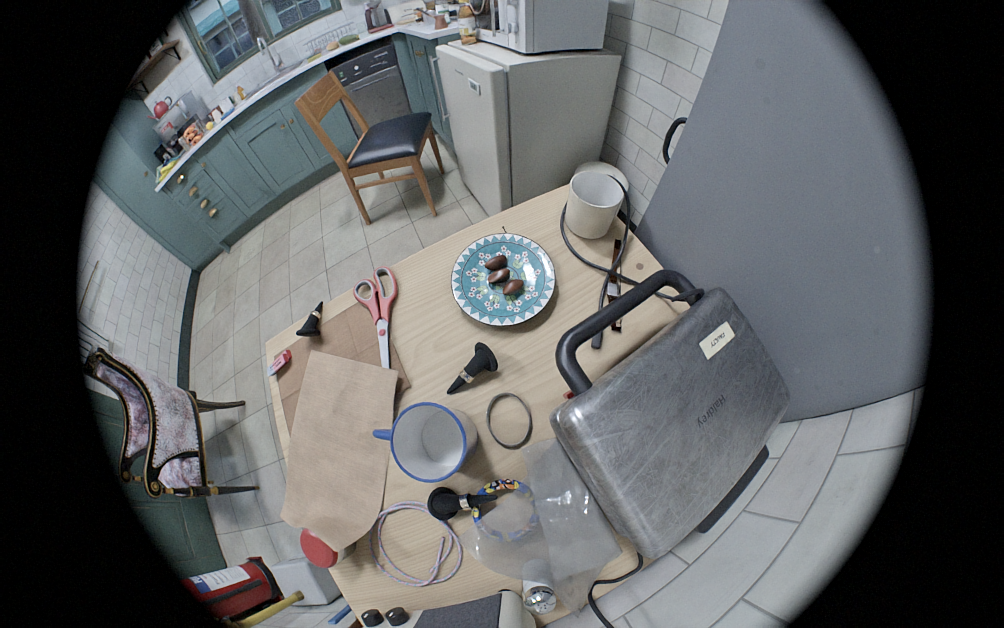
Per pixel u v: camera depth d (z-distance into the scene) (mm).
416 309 392
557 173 1146
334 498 264
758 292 266
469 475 288
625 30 649
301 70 972
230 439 893
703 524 166
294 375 343
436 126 1598
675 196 342
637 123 900
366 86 1335
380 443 304
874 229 88
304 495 261
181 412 532
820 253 161
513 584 217
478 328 375
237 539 616
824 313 172
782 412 187
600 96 864
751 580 90
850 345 139
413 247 1385
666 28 518
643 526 163
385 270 415
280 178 1456
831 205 130
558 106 833
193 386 1015
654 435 199
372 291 393
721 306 249
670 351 232
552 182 1182
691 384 216
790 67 101
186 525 424
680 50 537
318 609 296
